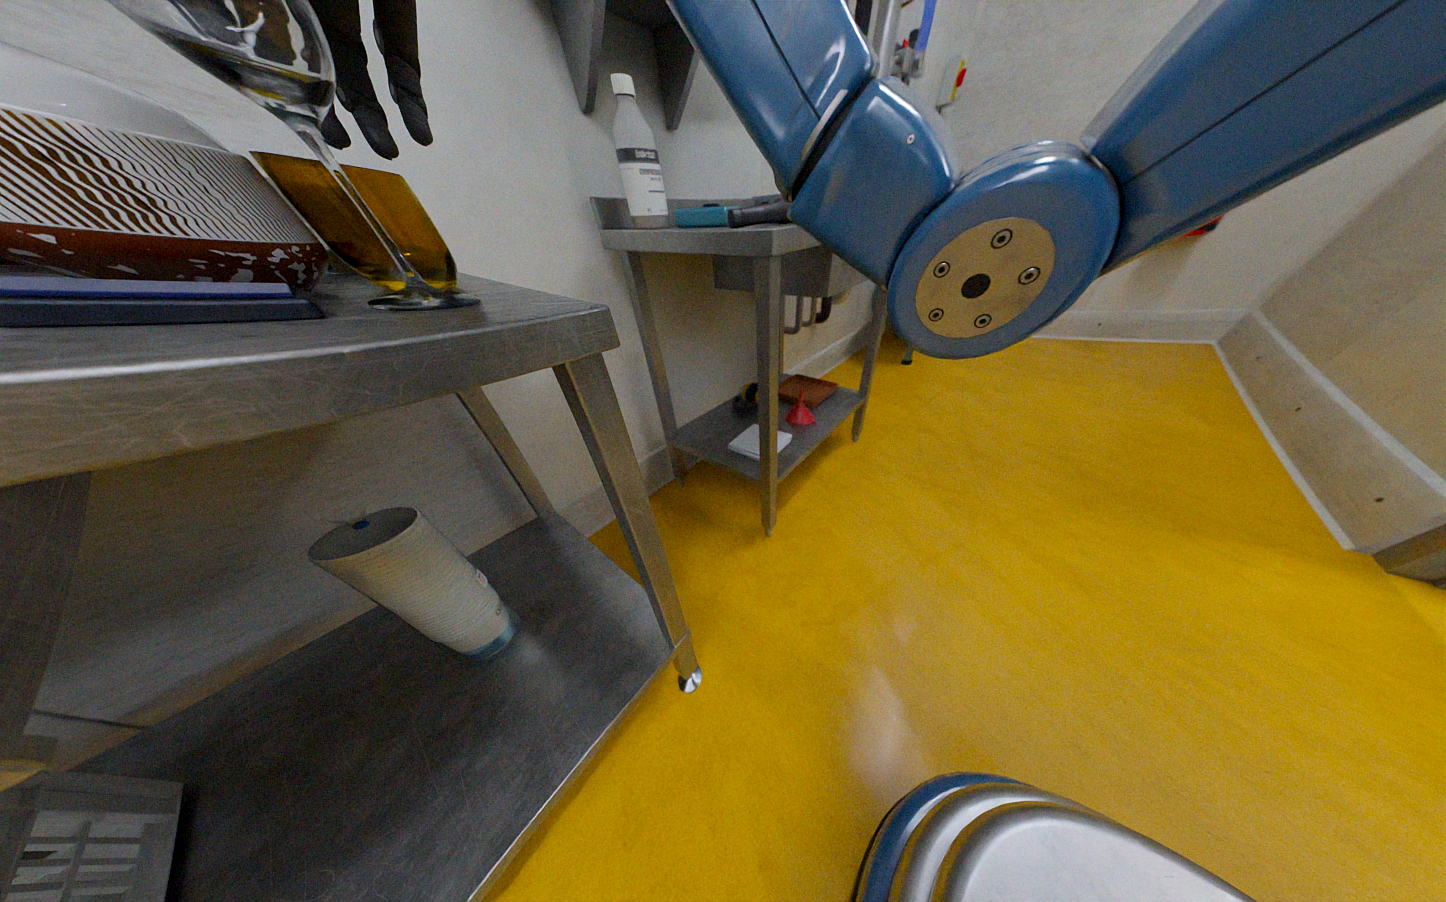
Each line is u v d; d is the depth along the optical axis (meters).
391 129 0.659
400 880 0.500
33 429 0.178
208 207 0.274
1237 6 0.168
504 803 0.533
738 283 1.044
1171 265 2.228
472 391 0.747
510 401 0.898
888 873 0.521
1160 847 0.455
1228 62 0.172
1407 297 1.449
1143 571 1.033
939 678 0.811
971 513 1.218
